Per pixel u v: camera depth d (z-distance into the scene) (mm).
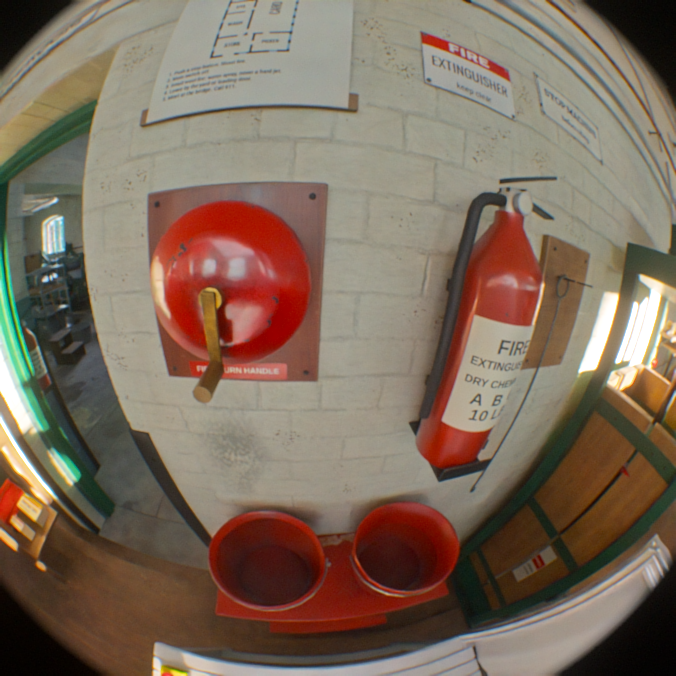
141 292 338
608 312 473
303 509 594
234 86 226
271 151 288
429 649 234
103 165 245
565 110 246
